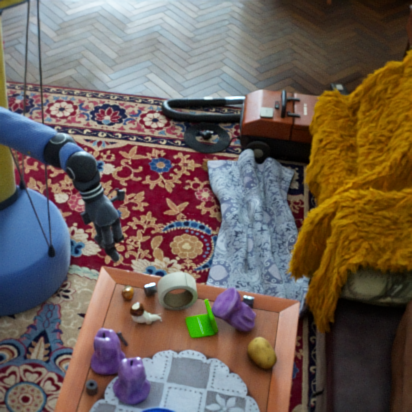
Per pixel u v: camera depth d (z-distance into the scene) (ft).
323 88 13.028
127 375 6.228
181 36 13.832
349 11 15.123
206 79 12.903
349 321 7.825
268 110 11.090
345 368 7.398
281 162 11.479
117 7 14.419
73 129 11.623
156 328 7.042
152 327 7.047
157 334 6.994
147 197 10.689
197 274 9.756
